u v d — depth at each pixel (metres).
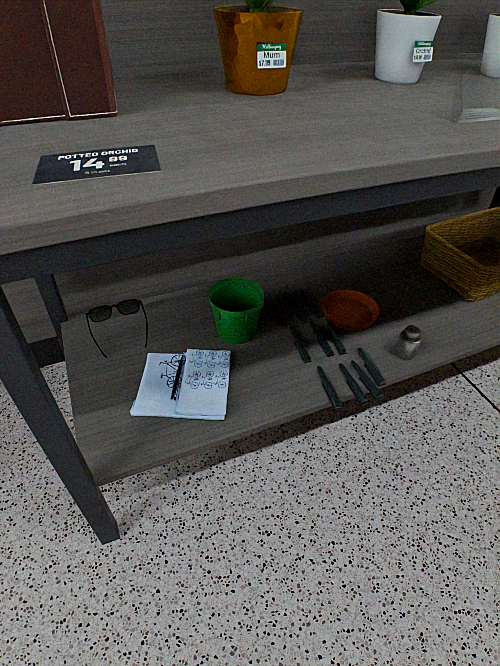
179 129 0.578
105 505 0.815
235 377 0.945
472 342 1.040
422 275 1.250
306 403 0.895
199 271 1.259
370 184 0.513
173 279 1.240
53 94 0.583
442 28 1.052
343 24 0.955
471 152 0.544
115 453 0.799
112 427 0.842
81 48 0.550
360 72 0.894
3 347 0.479
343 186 0.499
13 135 0.563
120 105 0.669
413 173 0.528
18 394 0.532
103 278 1.146
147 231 0.470
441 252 1.178
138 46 0.830
